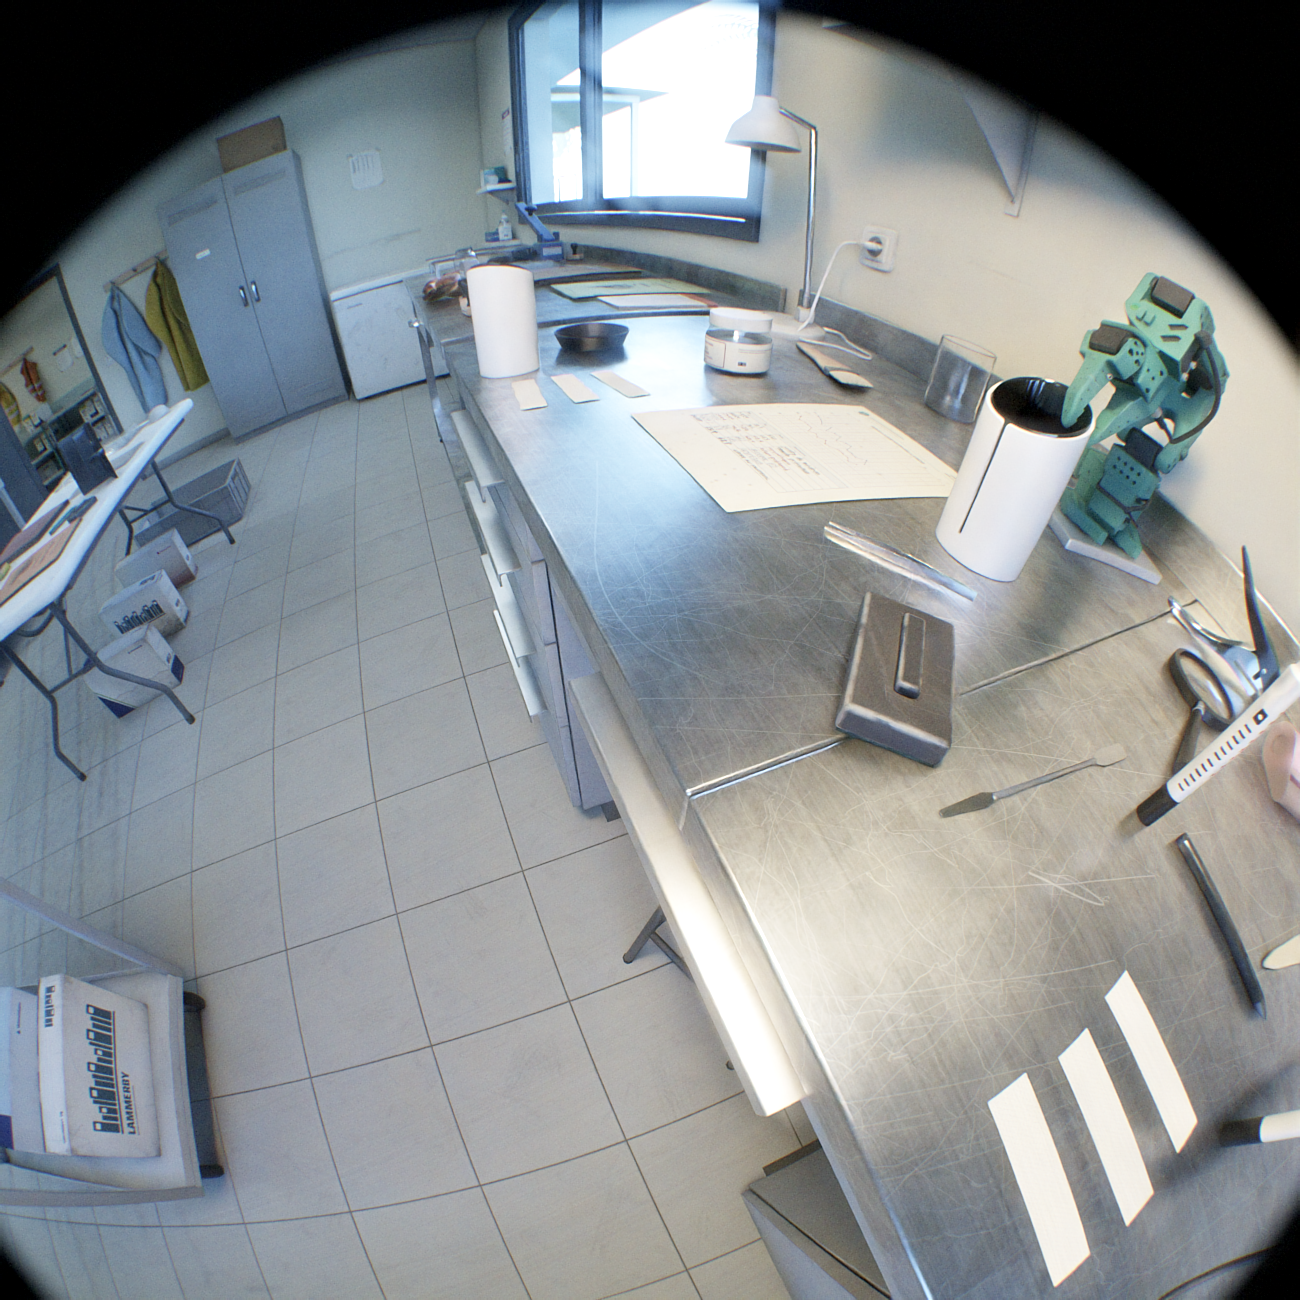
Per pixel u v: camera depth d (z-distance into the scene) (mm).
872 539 350
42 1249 477
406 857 1192
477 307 465
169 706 1443
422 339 1797
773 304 829
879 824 240
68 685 1539
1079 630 324
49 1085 474
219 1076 891
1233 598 333
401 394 2806
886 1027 193
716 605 312
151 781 1288
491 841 1217
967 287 472
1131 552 373
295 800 1263
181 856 1166
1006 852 232
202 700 1450
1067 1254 127
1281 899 203
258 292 1893
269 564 1820
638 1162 876
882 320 631
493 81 1202
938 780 253
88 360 1669
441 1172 847
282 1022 977
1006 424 255
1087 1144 155
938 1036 190
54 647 1697
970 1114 171
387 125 1437
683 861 313
